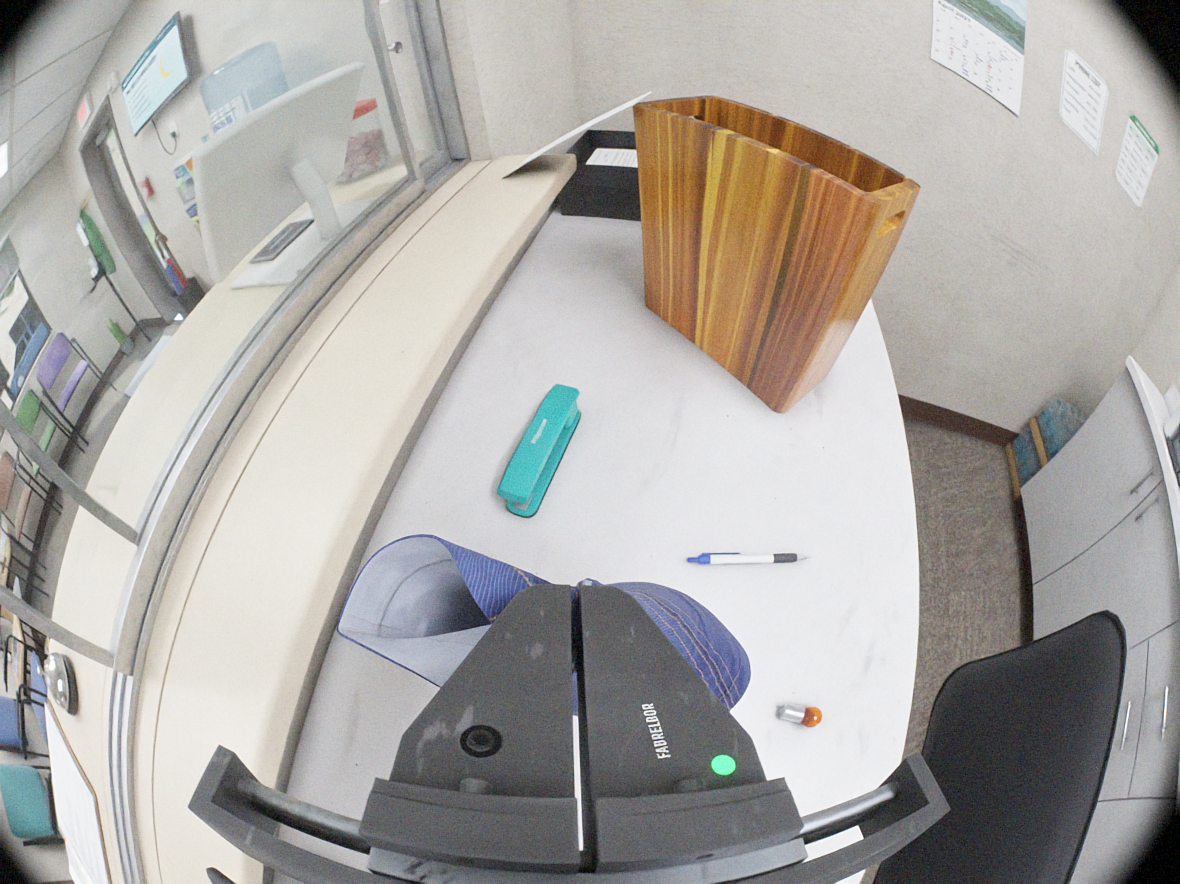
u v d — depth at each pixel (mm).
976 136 490
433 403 595
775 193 332
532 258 754
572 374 592
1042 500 885
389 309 375
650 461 512
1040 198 475
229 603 229
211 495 279
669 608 181
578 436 538
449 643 137
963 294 886
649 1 566
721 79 702
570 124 836
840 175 366
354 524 276
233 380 301
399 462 537
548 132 736
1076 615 542
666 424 538
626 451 522
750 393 555
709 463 505
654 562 447
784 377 482
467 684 85
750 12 521
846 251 308
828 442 506
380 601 165
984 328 929
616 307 661
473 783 56
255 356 321
